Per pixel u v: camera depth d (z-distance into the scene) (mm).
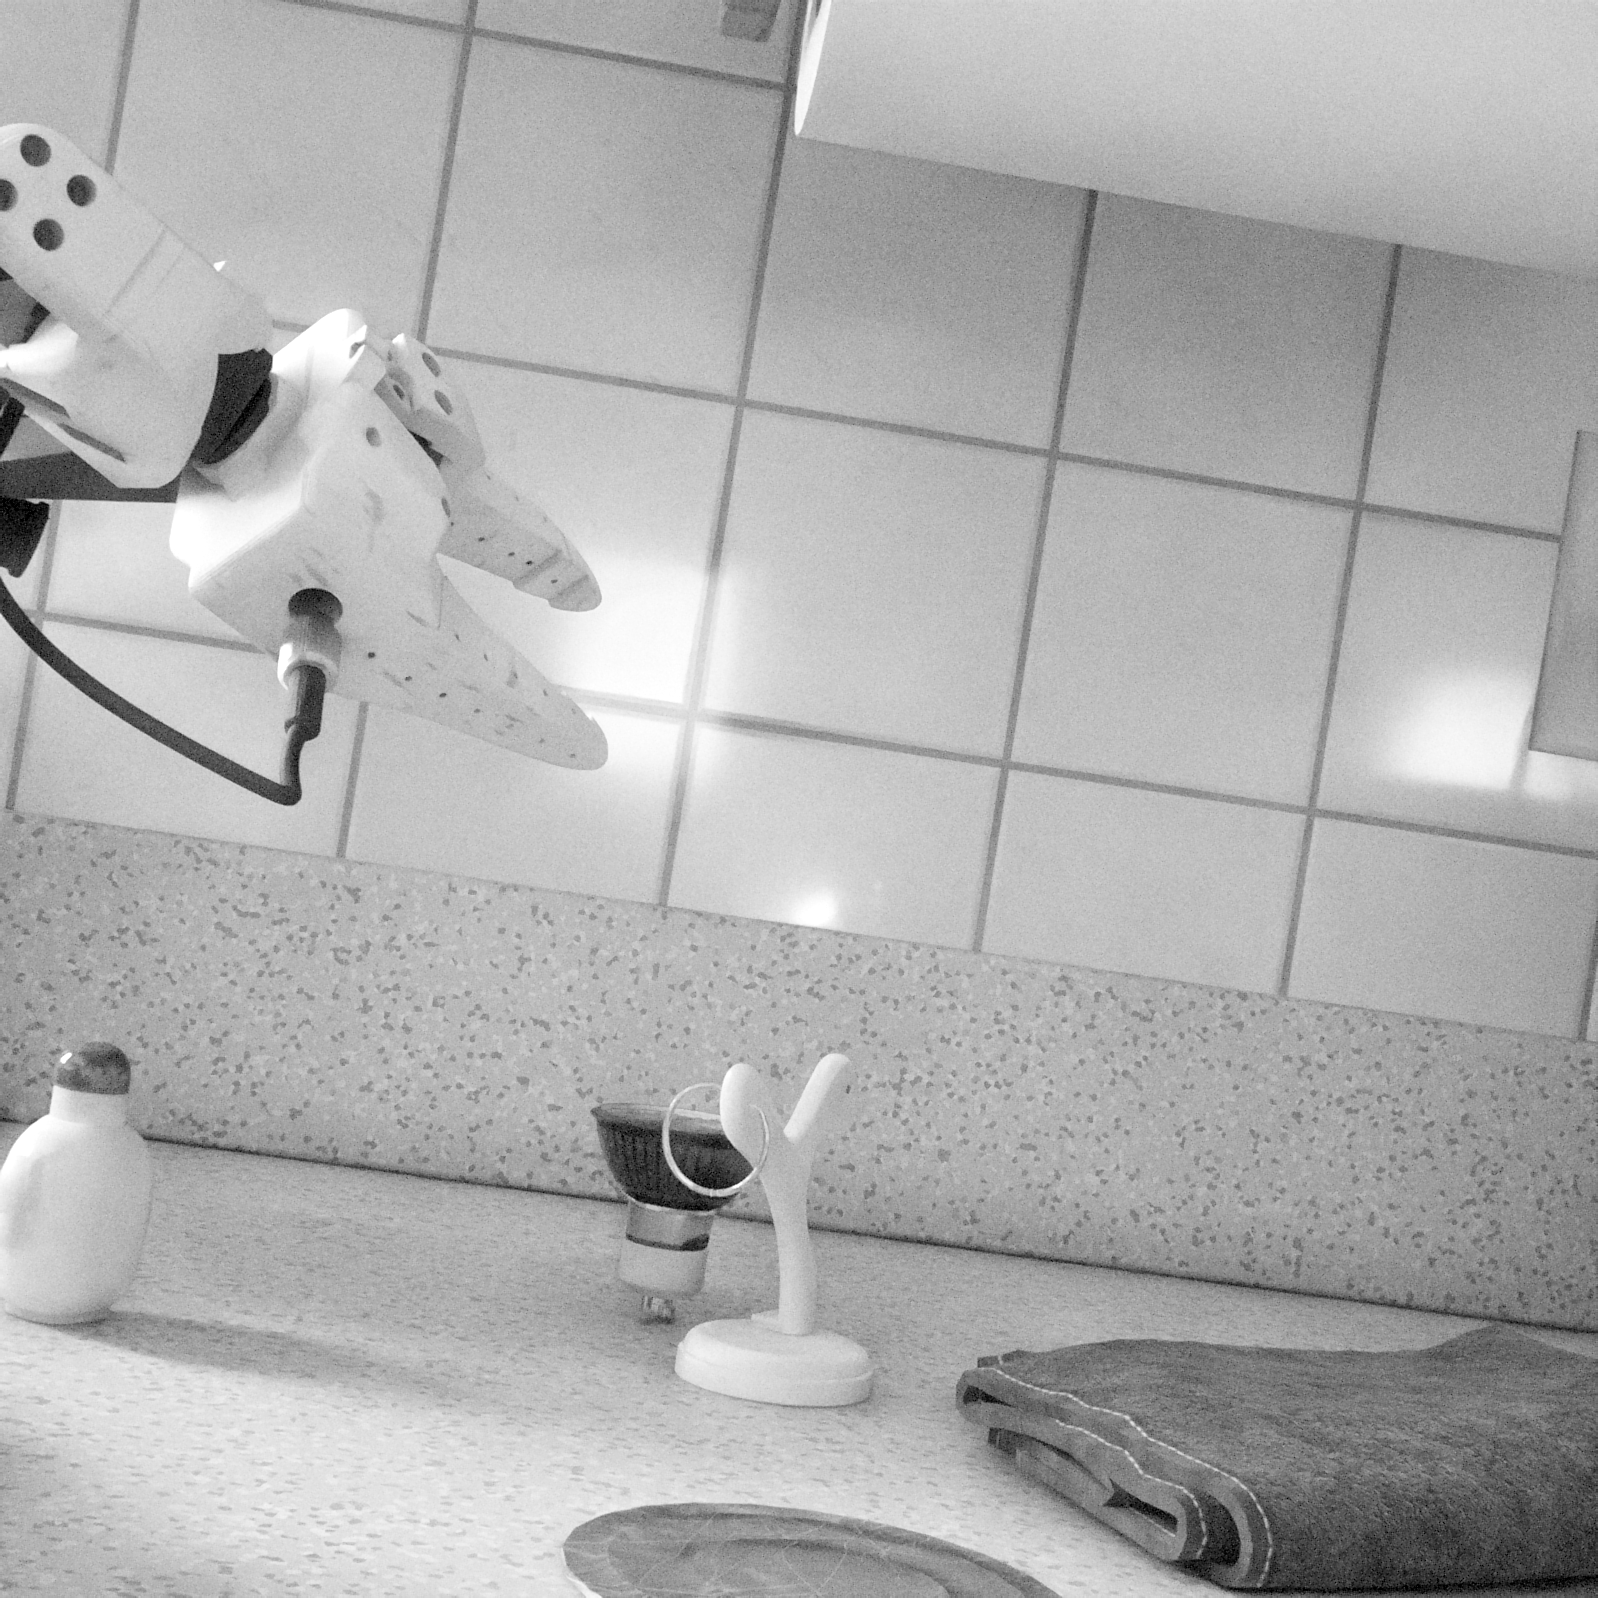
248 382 482
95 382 465
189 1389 540
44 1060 839
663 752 874
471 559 557
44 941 839
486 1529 473
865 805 881
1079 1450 541
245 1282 651
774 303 876
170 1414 518
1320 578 897
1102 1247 876
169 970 843
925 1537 506
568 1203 845
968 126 669
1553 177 669
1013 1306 780
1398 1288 887
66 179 439
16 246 436
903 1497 540
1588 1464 552
